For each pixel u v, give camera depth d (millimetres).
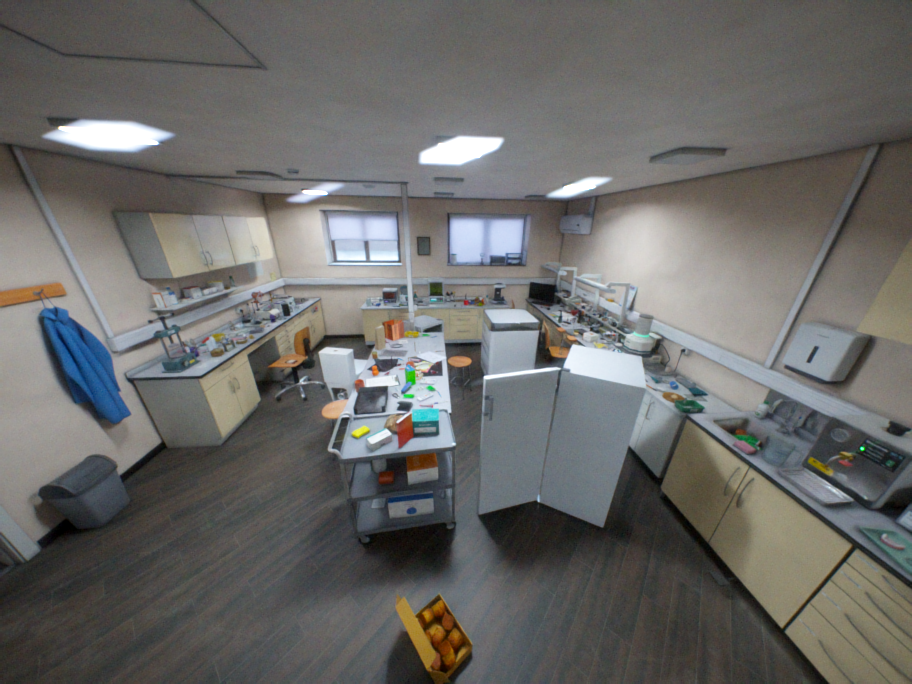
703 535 2191
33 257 2146
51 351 2232
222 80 1050
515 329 4101
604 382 1918
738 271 2477
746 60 873
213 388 3003
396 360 3337
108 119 1483
